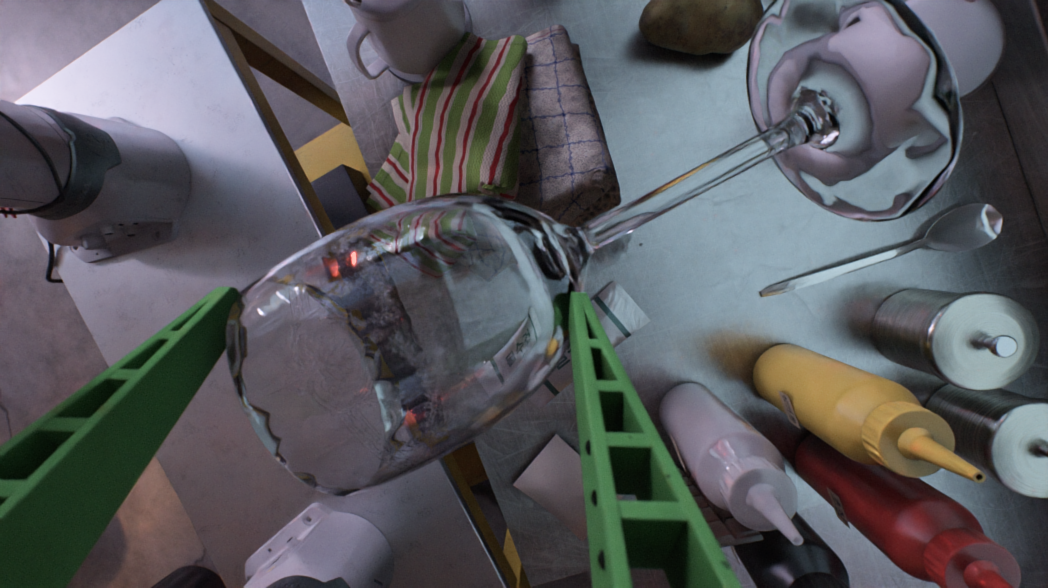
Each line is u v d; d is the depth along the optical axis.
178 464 0.649
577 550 0.481
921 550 0.305
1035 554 0.476
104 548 1.553
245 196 0.607
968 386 0.359
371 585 0.574
